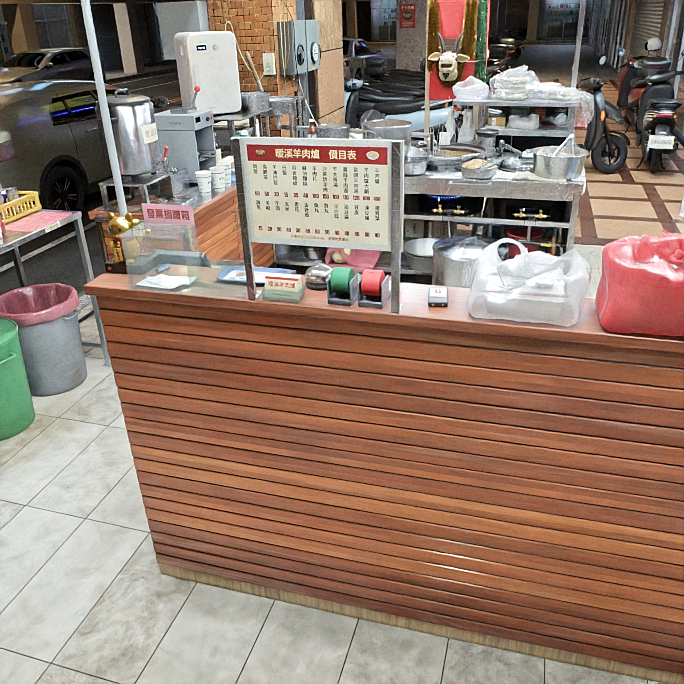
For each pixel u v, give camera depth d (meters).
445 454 1.704
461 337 1.535
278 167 1.457
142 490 2.118
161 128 3.858
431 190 4.175
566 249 4.103
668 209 6.176
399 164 1.364
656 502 1.589
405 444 1.732
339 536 1.956
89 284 1.757
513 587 1.851
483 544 1.809
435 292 1.596
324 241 1.509
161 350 1.819
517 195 4.034
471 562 1.852
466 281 3.871
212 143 4.066
